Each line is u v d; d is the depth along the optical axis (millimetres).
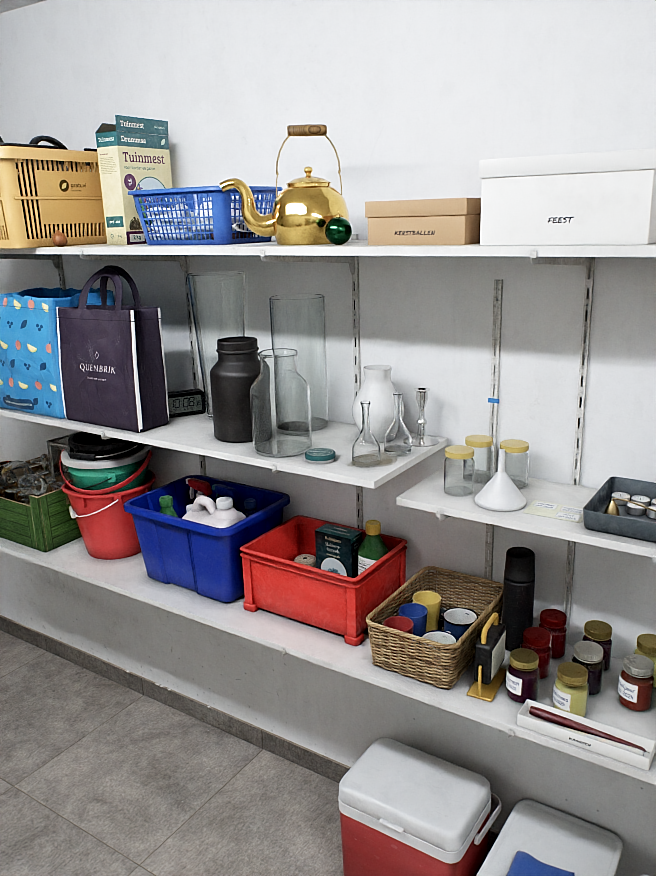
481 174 1406
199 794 2512
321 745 2554
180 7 2110
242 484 2402
